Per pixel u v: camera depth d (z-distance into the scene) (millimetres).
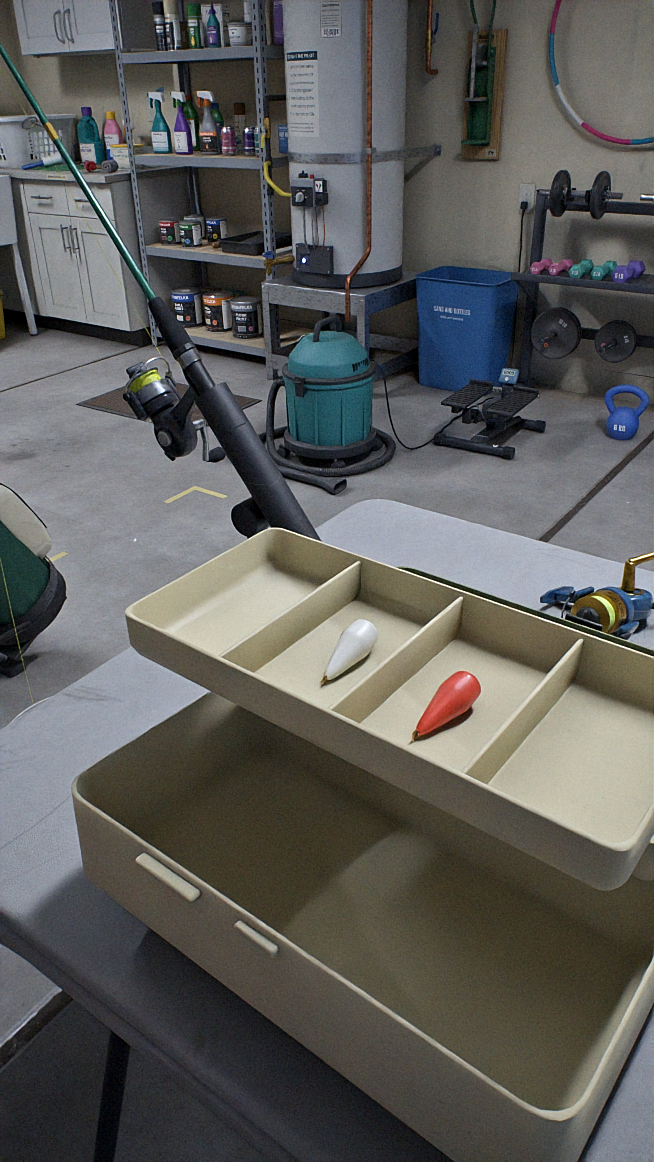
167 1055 535
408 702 498
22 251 4871
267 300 3944
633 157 3326
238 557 610
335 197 3567
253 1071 508
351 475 3117
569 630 505
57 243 4677
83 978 569
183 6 4221
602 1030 499
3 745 766
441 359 3878
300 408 3087
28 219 4722
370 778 662
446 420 3595
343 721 438
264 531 625
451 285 3676
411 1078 425
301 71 3392
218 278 4845
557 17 3273
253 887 589
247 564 620
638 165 3327
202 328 4657
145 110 4638
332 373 2991
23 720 796
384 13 3270
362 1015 432
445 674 520
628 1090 493
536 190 3461
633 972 534
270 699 471
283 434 3491
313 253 3708
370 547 1075
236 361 4440
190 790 671
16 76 896
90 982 565
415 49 3642
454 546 1072
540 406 3719
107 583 2479
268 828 640
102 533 2759
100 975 565
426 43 3515
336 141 3457
